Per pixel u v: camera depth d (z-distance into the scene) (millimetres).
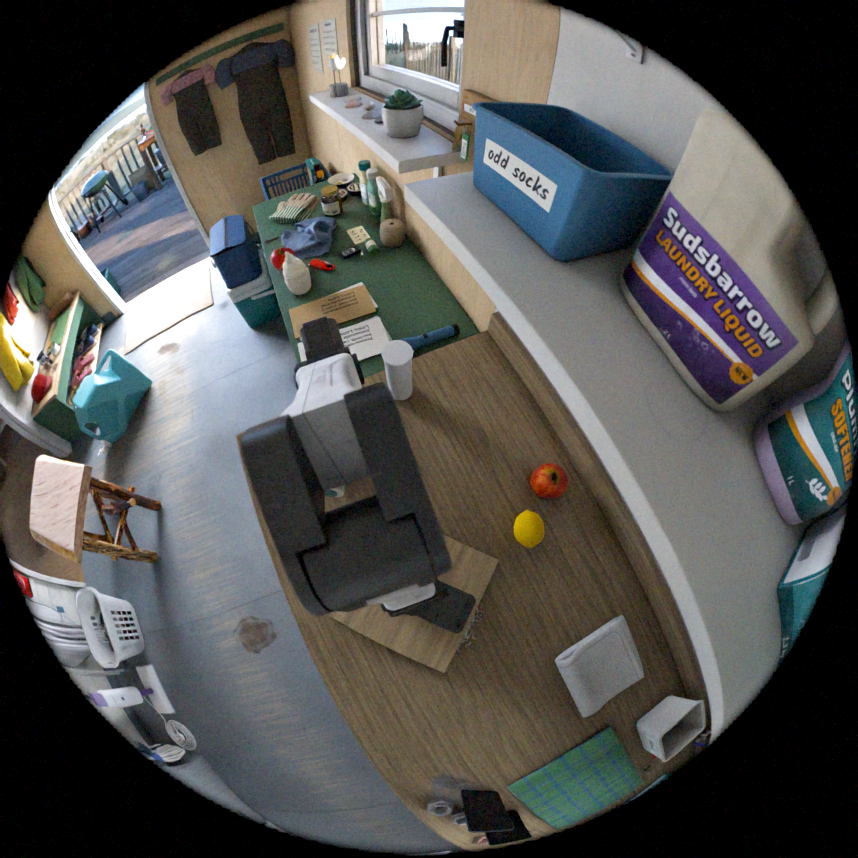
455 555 544
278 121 1458
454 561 540
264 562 1363
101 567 1268
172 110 1020
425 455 631
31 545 1209
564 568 544
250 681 1129
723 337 174
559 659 461
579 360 233
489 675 471
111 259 2368
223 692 1088
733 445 206
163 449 1568
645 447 206
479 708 445
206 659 1150
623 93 201
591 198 205
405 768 392
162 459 1545
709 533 179
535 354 255
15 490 1354
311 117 1399
